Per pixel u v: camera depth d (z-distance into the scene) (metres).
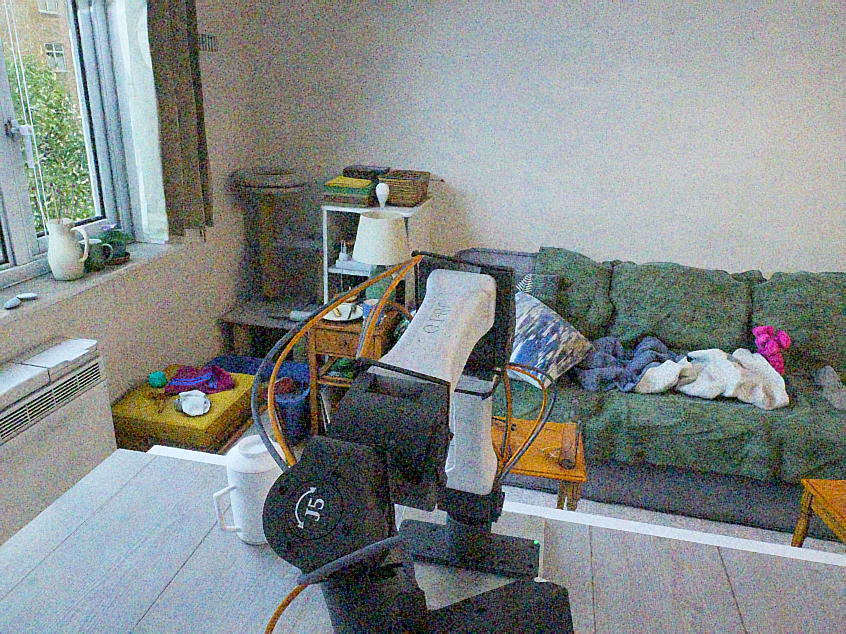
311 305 3.221
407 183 2.825
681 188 2.835
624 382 2.409
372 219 2.503
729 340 2.608
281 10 2.957
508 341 0.652
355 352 2.533
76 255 2.104
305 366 2.942
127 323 2.419
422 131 3.003
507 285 0.600
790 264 2.842
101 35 2.303
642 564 0.902
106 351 2.322
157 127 2.203
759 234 2.828
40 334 2.011
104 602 0.800
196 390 2.252
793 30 2.539
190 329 2.849
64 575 0.839
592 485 2.486
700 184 2.812
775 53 2.580
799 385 2.468
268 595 0.821
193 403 2.206
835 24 2.502
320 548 0.324
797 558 0.931
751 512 2.374
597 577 0.875
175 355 2.758
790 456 2.215
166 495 1.003
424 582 0.837
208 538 0.916
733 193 2.794
